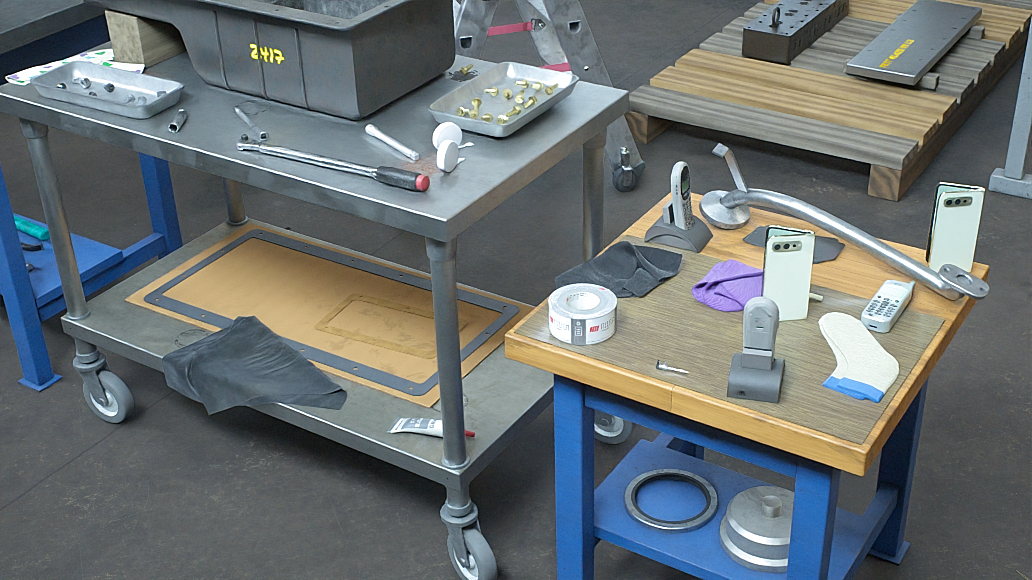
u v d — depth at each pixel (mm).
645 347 2068
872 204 3797
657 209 2470
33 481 2818
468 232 3721
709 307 2164
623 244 2257
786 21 4448
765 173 3989
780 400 1937
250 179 2284
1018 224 3669
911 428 2381
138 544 2637
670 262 2268
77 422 2996
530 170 2258
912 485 2724
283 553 2602
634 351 2059
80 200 3964
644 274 2238
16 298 2992
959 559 2533
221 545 2627
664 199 2504
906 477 2436
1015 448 2819
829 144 3839
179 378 2713
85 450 2906
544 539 2615
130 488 2789
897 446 2415
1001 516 2635
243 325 2764
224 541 2637
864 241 2213
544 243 3653
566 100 2469
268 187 2268
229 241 3139
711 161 4071
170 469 2840
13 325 3053
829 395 1944
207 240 3155
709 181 3953
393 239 3698
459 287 2925
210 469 2836
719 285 2181
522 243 3657
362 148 2311
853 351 2022
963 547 2561
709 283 2173
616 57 4847
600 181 2564
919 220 3706
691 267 2277
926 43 4305
